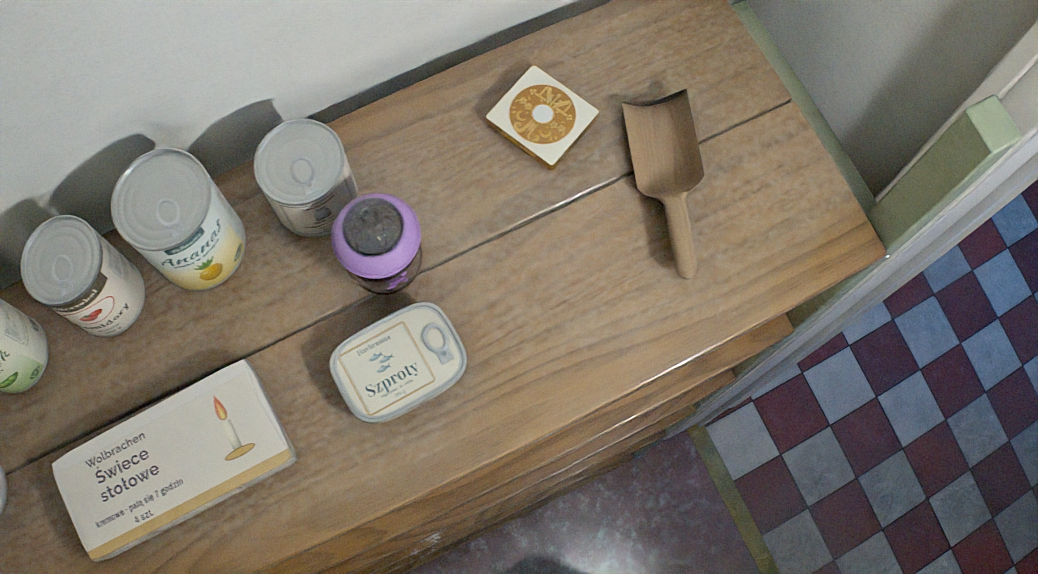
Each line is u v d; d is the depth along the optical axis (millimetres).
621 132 849
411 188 835
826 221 825
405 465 767
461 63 871
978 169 637
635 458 2487
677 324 799
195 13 654
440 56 890
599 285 809
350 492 761
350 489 762
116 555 742
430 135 849
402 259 731
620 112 855
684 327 799
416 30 828
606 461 1973
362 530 1043
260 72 769
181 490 735
